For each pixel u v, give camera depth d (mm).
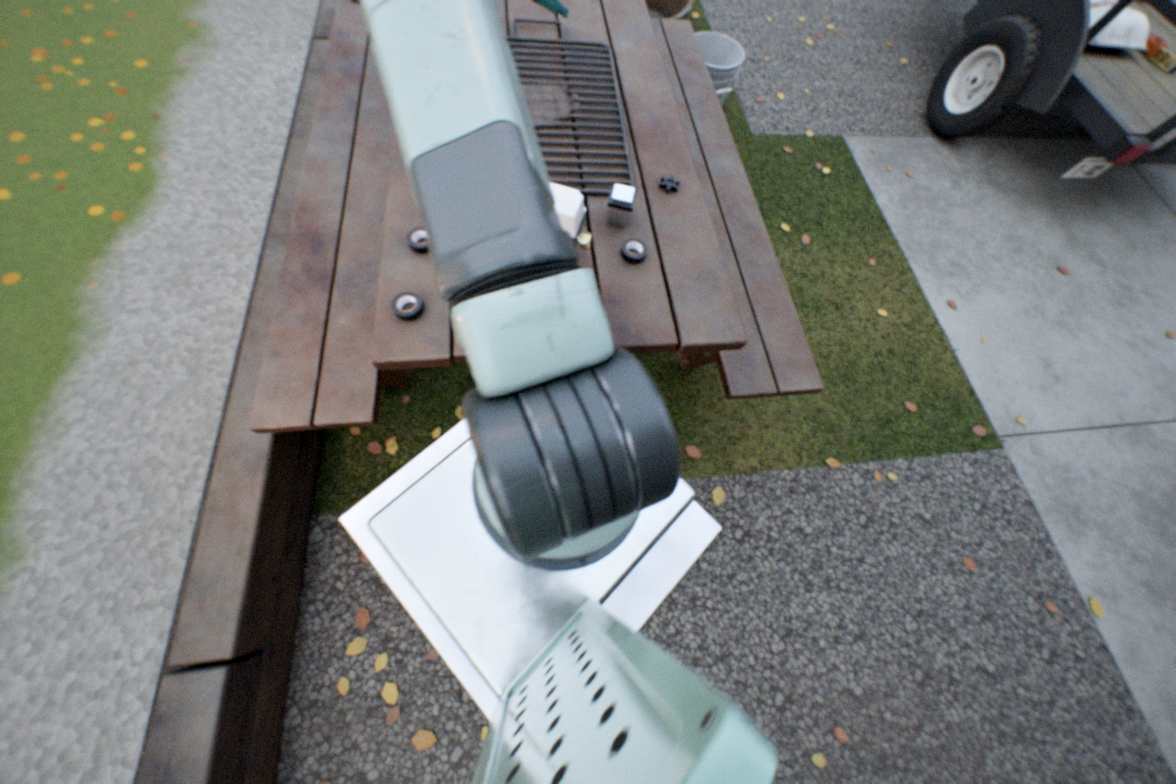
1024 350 1822
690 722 102
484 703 525
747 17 2716
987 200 2203
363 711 1121
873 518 1461
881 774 1170
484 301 219
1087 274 2049
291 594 1161
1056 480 1585
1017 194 2246
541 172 255
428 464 636
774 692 1225
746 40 2606
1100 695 1302
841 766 1169
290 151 1526
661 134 1033
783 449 1534
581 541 301
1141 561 1488
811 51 2625
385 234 835
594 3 1243
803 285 1855
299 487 1236
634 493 238
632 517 312
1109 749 1246
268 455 1099
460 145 230
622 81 1105
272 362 1030
